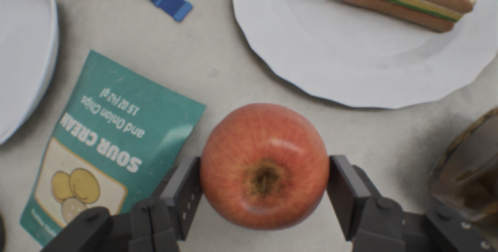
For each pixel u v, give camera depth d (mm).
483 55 160
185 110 204
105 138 198
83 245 68
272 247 193
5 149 265
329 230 186
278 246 192
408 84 171
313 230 188
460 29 170
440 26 172
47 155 210
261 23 198
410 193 177
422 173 177
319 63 187
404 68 175
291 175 102
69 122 207
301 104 200
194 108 203
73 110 212
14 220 251
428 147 178
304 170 99
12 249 249
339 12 198
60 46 261
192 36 226
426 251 75
